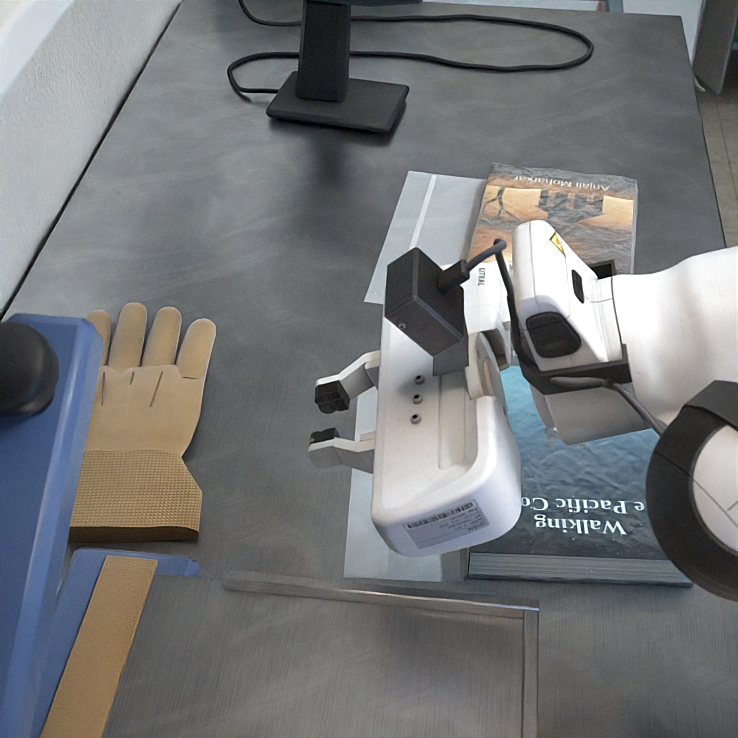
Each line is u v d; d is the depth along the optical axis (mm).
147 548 804
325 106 1245
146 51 1398
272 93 1279
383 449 659
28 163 1065
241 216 1112
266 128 1237
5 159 1013
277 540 810
